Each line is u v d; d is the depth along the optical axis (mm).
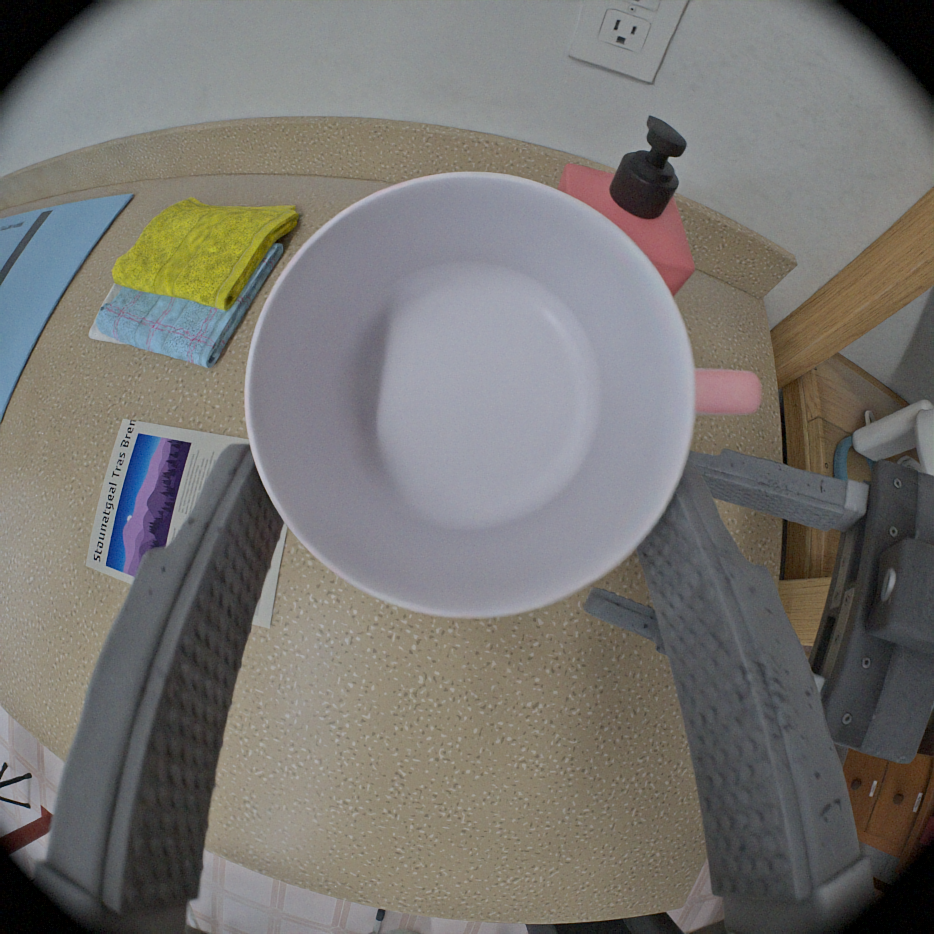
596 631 256
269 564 86
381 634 245
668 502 83
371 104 276
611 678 248
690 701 64
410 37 207
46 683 196
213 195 336
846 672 89
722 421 310
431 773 222
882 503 103
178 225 271
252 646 233
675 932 312
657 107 223
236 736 214
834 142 173
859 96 123
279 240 321
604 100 234
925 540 87
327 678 234
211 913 693
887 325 308
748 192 263
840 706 85
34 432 250
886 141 140
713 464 156
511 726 235
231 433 270
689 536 74
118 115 250
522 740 233
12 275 287
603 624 258
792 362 371
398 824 209
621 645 255
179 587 56
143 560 59
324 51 220
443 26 195
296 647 237
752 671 51
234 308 280
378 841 203
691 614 69
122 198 325
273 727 220
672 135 142
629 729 239
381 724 229
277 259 312
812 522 137
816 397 359
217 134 289
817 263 294
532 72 225
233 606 68
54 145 261
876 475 109
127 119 260
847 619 102
